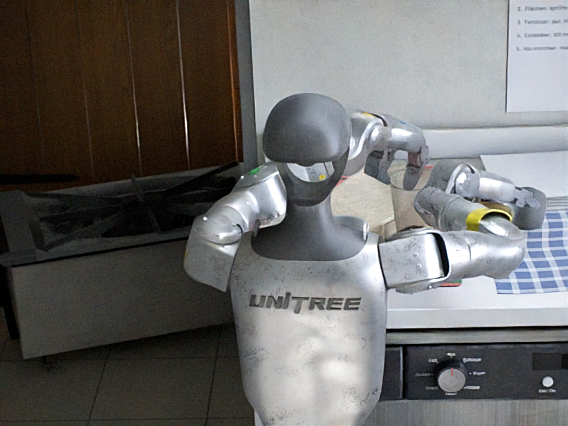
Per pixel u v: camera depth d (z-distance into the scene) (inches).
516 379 87.77
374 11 102.11
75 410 142.54
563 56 102.90
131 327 149.36
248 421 139.40
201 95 168.10
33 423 140.68
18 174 173.09
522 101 104.44
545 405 88.65
